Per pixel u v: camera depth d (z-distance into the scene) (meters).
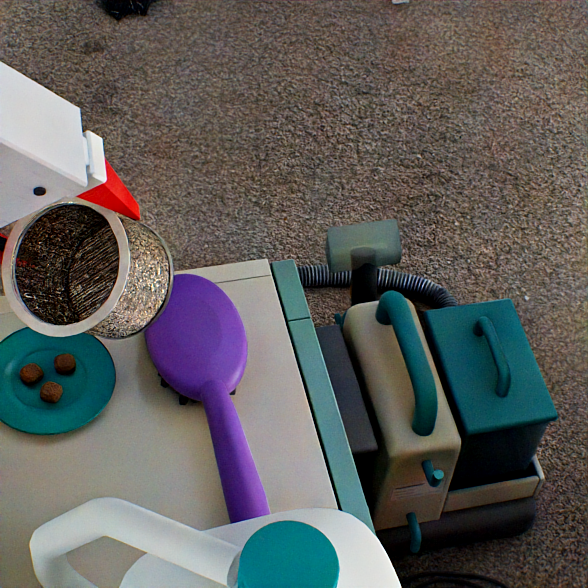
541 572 1.789
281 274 1.012
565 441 1.910
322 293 2.028
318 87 2.278
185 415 0.932
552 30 2.405
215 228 2.085
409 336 1.579
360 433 1.592
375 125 2.237
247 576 0.584
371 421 1.637
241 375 0.925
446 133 2.239
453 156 2.210
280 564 0.588
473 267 2.079
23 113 0.642
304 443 0.927
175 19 2.347
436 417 1.597
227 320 0.941
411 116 2.255
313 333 0.983
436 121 2.253
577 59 2.366
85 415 0.918
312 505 0.900
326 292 2.030
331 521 0.686
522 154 2.224
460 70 2.328
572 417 1.934
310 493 0.905
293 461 0.918
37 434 0.906
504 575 1.782
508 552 1.802
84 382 0.936
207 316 0.940
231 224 2.092
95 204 0.732
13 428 0.916
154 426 0.925
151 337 0.930
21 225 0.747
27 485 0.892
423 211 2.137
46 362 0.943
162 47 2.305
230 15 2.364
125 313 0.746
